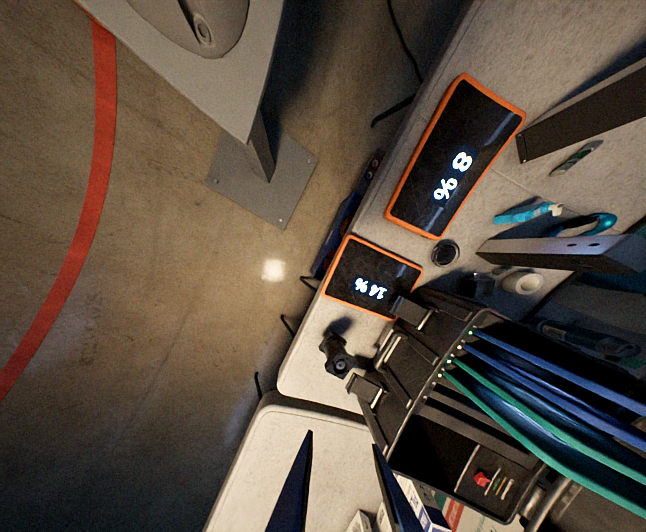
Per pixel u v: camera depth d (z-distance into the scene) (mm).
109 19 286
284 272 1072
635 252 285
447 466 381
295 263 1070
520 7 299
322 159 949
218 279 1009
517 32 305
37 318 928
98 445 1130
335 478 488
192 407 1189
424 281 394
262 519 463
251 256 1009
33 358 969
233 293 1046
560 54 323
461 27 291
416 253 371
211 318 1062
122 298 954
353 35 867
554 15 309
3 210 828
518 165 358
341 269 334
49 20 746
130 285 944
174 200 879
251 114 322
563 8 310
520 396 269
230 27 289
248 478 431
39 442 1070
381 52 900
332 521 511
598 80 343
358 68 893
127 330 998
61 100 777
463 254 392
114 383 1059
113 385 1061
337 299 350
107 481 1192
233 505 437
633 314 1617
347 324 386
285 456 441
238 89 313
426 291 370
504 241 365
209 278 999
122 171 832
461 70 301
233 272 1014
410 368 331
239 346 1145
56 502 1162
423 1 897
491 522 698
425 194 326
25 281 889
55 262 883
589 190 395
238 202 915
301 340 376
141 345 1031
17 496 1116
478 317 284
